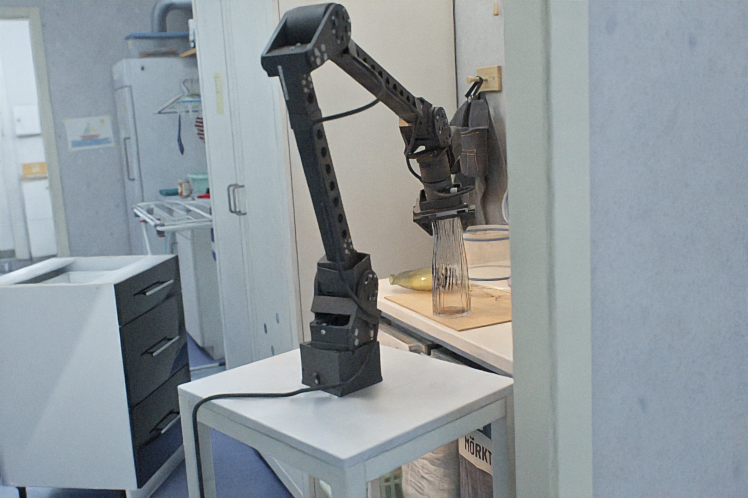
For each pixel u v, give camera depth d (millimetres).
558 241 963
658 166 1029
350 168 2356
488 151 2278
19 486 2773
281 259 2409
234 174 2800
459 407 1119
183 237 4444
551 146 943
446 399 1150
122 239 5564
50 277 3094
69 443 2709
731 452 1162
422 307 1707
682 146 1041
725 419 1147
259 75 2382
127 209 5523
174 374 2993
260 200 2539
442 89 2449
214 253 3831
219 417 1193
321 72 2278
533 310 1008
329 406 1149
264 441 1109
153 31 5244
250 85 2481
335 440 1029
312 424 1086
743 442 1170
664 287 1062
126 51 5407
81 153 5375
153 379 2811
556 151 943
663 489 1113
